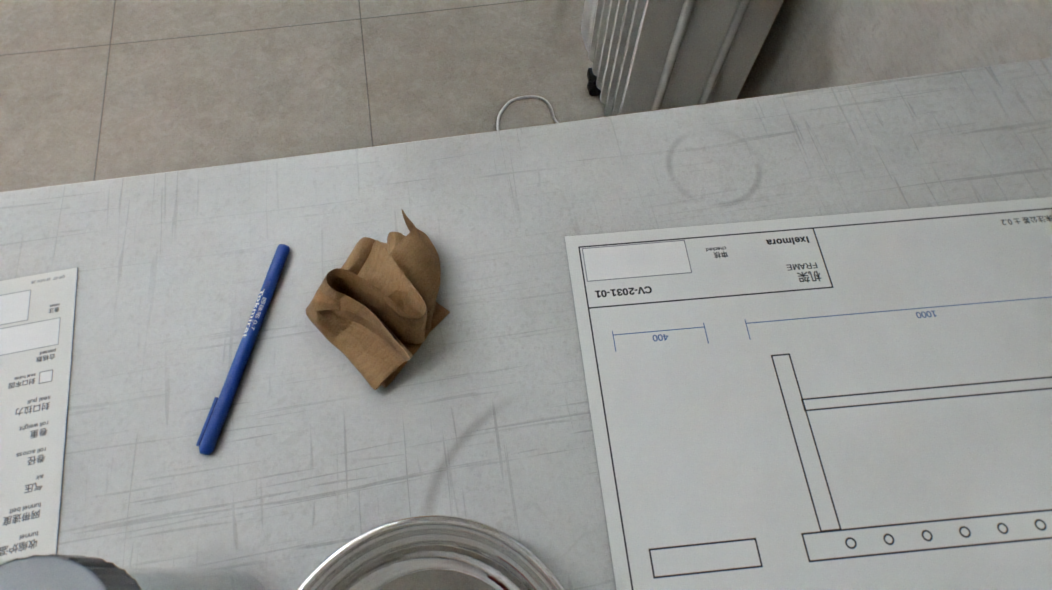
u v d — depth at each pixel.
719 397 0.437
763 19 1.102
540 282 0.473
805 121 0.539
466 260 0.479
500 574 0.384
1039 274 0.481
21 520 0.399
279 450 0.419
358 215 0.494
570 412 0.433
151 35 1.594
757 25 1.113
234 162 1.441
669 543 0.398
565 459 0.420
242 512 0.403
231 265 0.475
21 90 1.515
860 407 0.436
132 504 0.404
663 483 0.413
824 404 0.437
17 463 0.413
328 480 0.412
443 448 0.421
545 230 0.491
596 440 0.424
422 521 0.368
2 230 0.484
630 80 1.184
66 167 1.428
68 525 0.399
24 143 1.453
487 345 0.452
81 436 0.421
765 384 0.442
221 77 1.542
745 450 0.423
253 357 0.445
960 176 0.518
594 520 0.404
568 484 0.413
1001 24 0.737
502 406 0.434
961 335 0.459
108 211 0.492
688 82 1.217
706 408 0.434
